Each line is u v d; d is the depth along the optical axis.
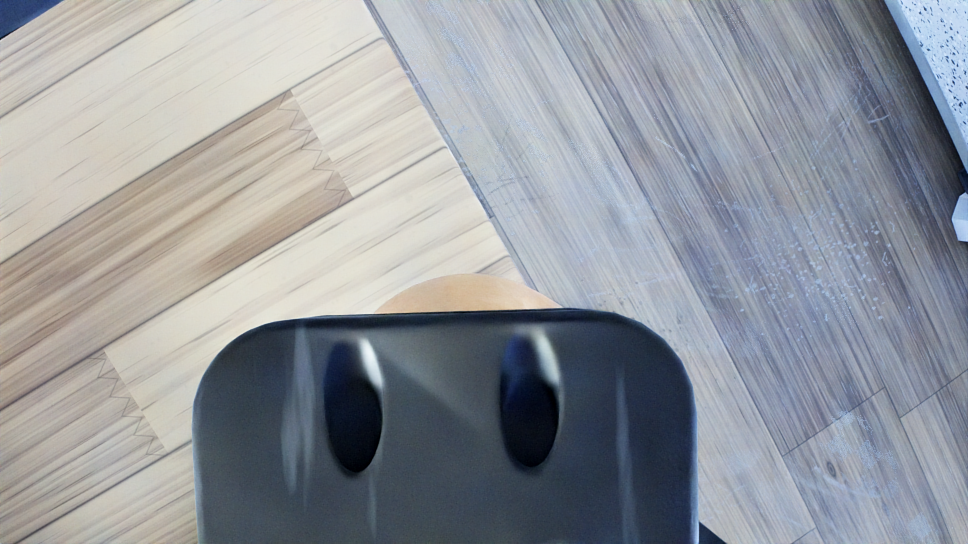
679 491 0.111
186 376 0.417
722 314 1.329
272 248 0.417
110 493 0.416
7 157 0.400
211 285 0.415
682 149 1.305
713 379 1.334
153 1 0.403
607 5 1.278
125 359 0.413
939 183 1.356
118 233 0.409
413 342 0.111
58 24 0.399
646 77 1.291
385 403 0.111
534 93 1.275
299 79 0.413
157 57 0.405
